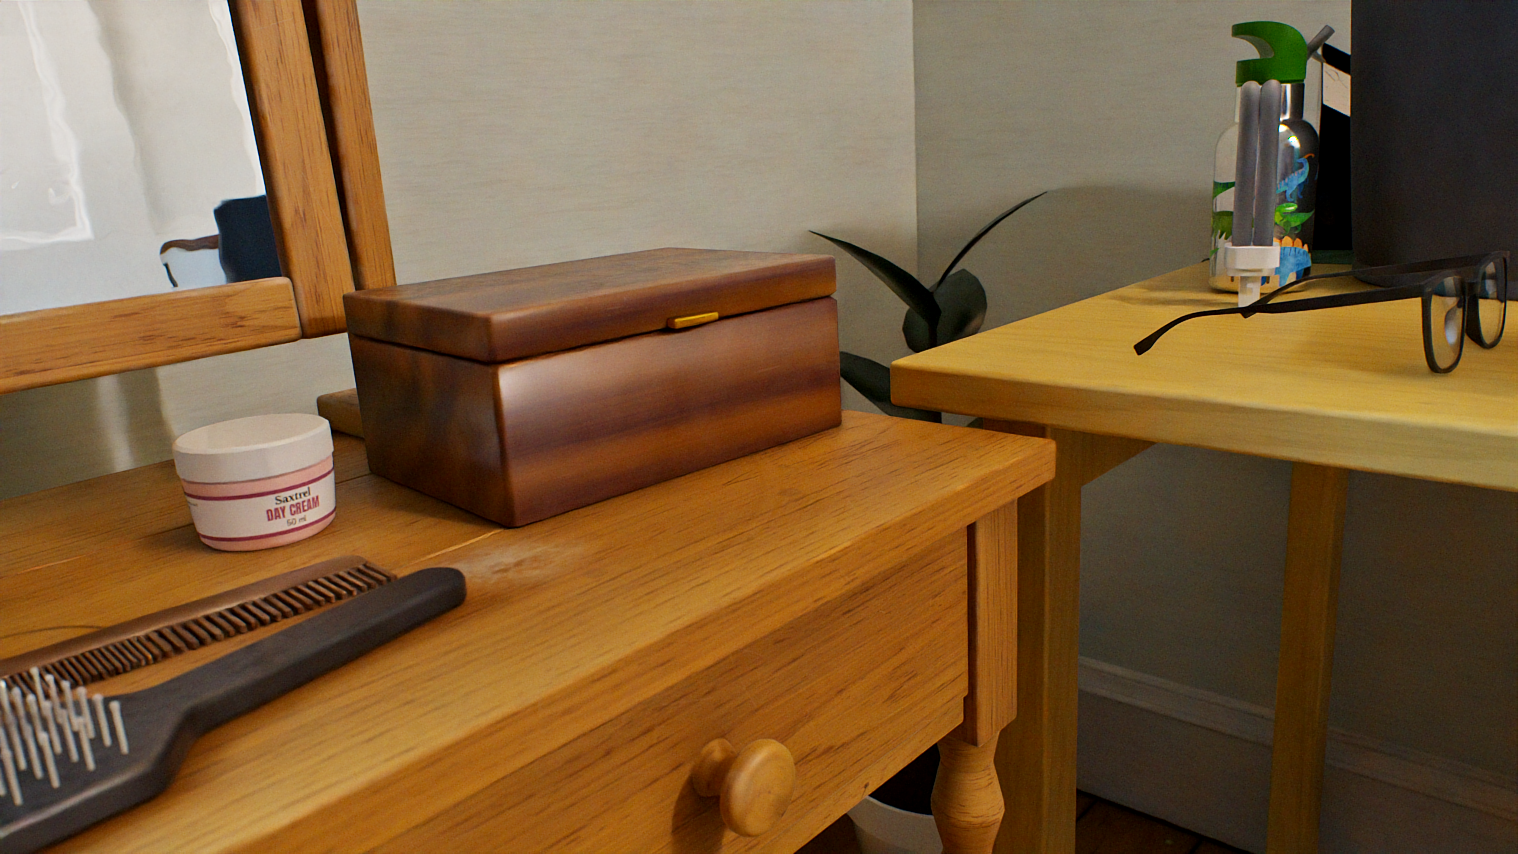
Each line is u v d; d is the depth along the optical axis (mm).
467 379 497
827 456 582
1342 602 1276
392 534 502
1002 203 1445
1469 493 1164
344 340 935
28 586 465
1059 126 1369
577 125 1086
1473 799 1212
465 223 1007
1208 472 1345
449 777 325
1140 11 1273
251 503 482
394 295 555
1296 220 792
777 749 425
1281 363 595
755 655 454
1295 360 600
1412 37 740
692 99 1195
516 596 424
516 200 1045
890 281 1106
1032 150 1400
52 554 503
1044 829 716
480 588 434
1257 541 1325
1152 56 1275
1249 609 1351
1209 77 1240
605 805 401
